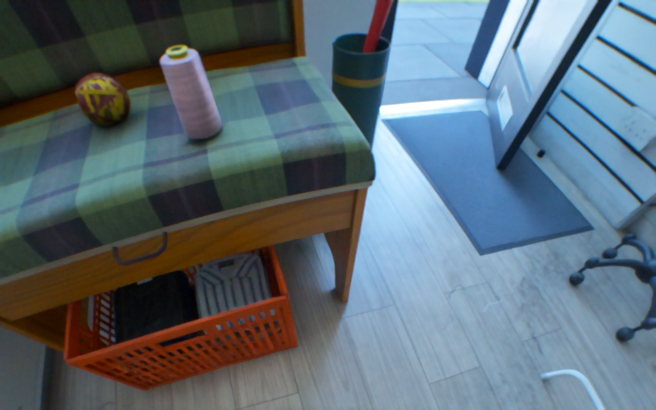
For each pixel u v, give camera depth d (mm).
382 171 1113
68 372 779
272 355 801
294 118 403
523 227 994
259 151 369
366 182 439
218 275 724
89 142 396
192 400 751
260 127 398
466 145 1196
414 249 948
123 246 435
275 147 371
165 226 399
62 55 440
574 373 656
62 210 336
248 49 547
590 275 917
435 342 815
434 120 1277
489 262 931
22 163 389
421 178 1099
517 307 862
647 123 783
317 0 727
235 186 381
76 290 485
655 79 742
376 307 859
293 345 788
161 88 461
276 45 554
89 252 393
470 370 781
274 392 761
